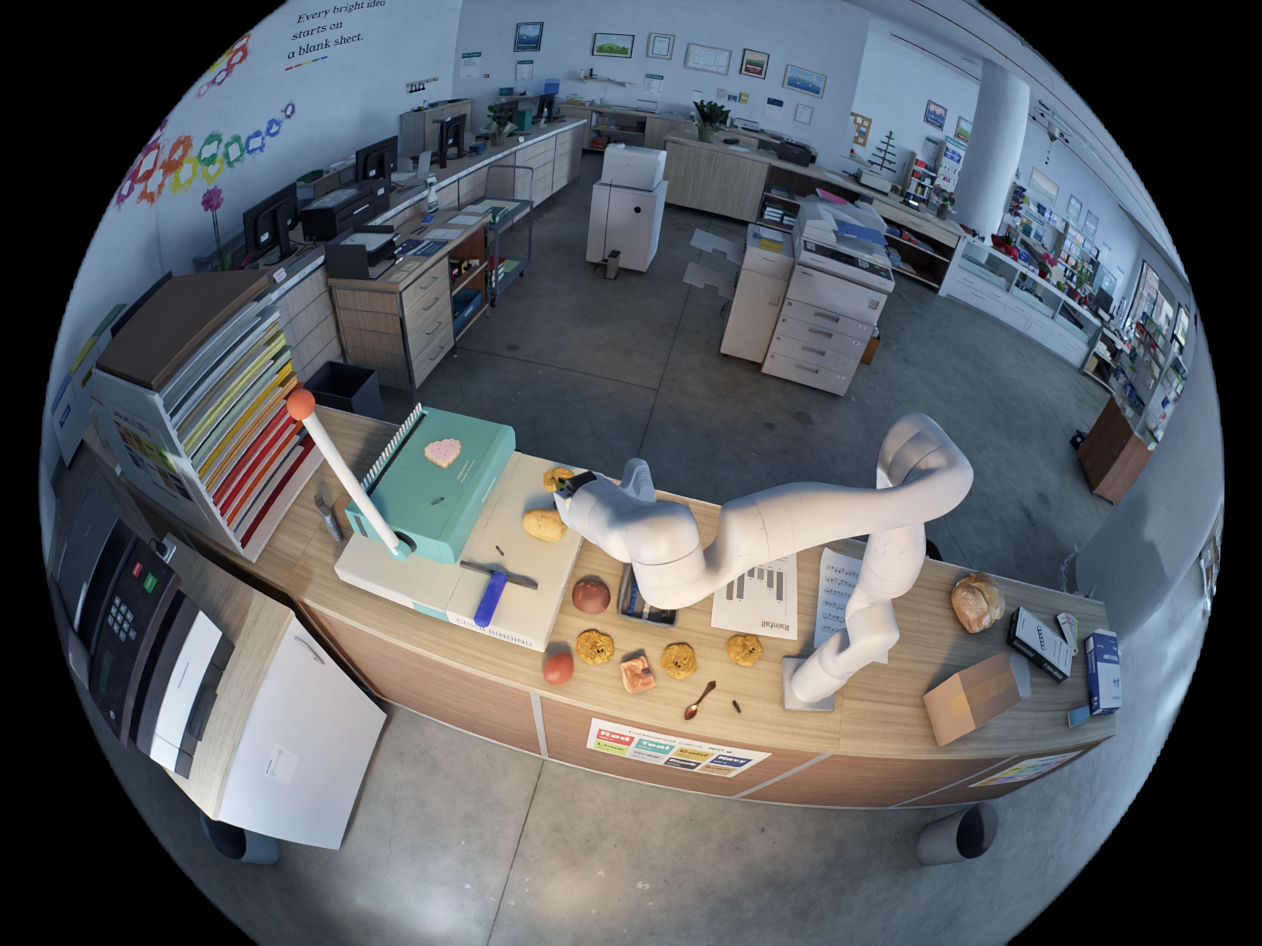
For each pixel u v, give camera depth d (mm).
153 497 1067
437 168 3243
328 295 2315
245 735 781
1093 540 2333
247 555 1046
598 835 1498
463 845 1391
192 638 696
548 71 6609
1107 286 7496
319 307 2273
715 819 1575
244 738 776
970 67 4671
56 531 1450
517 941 1153
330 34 3274
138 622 518
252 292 889
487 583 1069
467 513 1084
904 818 1556
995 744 943
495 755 1651
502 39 6105
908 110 7338
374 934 1016
